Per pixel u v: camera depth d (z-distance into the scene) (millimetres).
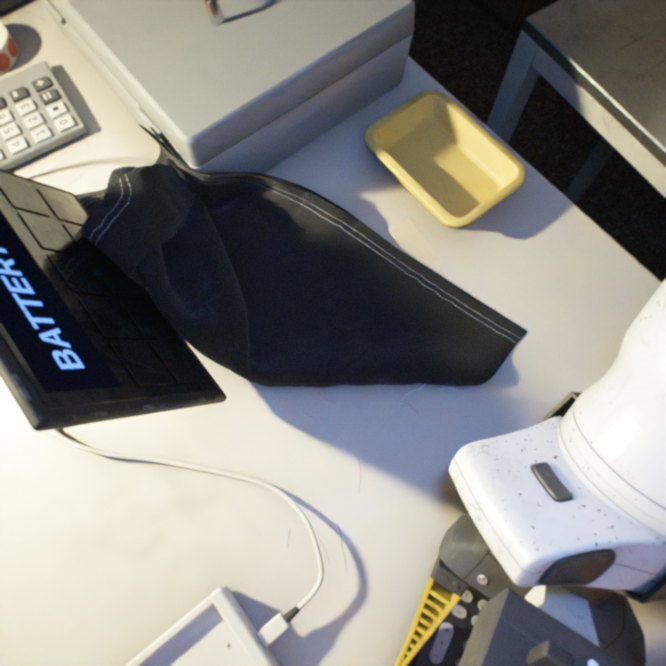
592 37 594
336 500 433
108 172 541
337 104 528
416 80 581
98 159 546
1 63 575
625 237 1551
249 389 465
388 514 430
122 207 433
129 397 340
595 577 228
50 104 555
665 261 1524
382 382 454
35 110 552
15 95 555
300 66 464
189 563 418
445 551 314
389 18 485
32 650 397
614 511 230
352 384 453
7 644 399
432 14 1849
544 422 273
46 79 563
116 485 438
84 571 416
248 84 458
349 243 507
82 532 425
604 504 233
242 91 455
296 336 473
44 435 451
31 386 288
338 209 500
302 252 505
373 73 527
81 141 554
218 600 385
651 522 224
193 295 469
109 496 435
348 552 420
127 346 377
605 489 234
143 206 440
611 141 595
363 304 486
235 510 431
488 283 499
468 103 1717
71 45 599
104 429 453
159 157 533
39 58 592
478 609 383
